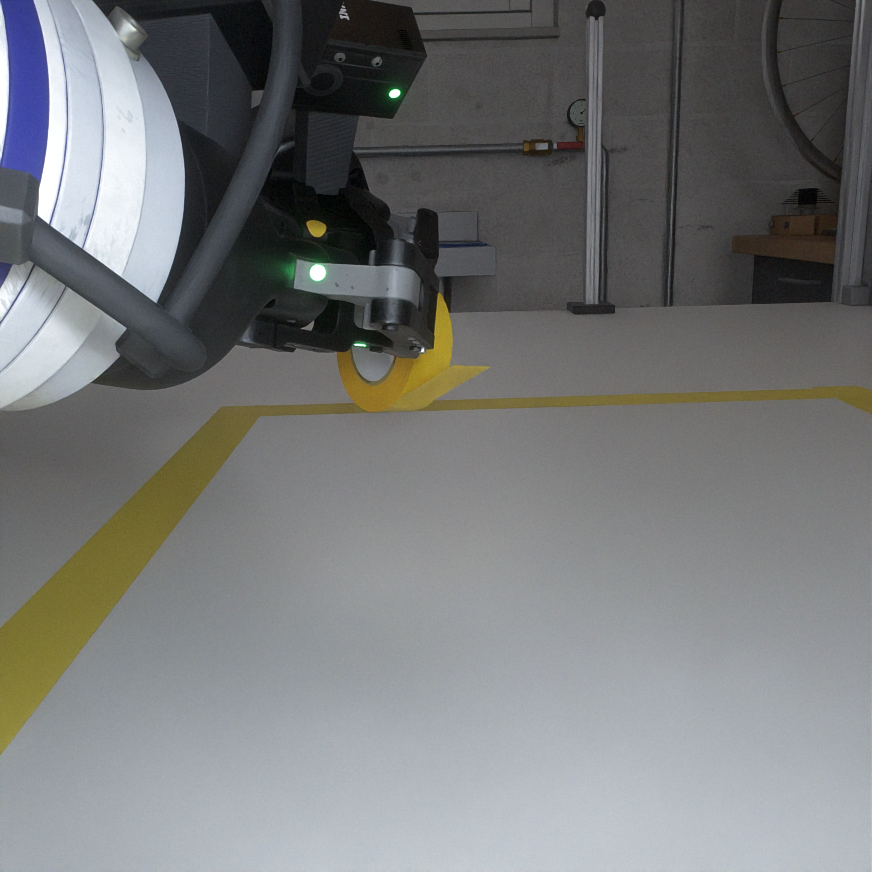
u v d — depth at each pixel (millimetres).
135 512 452
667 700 267
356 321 399
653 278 2253
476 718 260
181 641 313
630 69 2128
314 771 237
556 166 2179
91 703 274
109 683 286
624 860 202
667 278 2213
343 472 513
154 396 749
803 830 210
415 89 2126
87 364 188
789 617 318
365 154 2122
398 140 2154
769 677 278
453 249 1728
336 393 741
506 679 281
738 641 302
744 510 431
